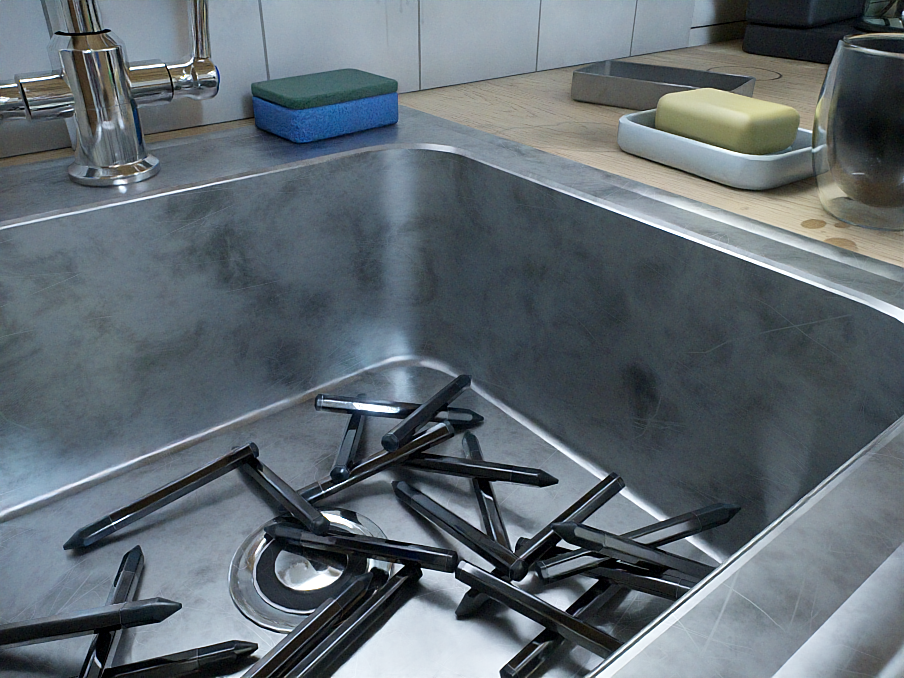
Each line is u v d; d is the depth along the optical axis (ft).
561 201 1.457
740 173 1.429
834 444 1.128
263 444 1.636
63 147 1.673
